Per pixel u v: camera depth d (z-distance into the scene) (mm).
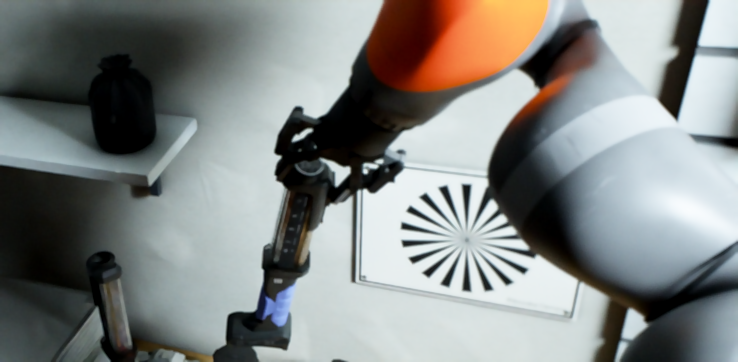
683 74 1046
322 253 1433
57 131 1412
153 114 1315
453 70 840
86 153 1350
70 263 1719
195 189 1471
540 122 738
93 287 1404
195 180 1460
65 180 1592
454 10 792
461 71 840
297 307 1526
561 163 723
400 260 1367
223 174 1427
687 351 622
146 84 1293
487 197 1240
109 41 1373
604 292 761
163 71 1361
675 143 706
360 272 1414
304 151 1057
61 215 1651
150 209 1542
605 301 1263
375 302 1445
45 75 1469
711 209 694
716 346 613
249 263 1515
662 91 1067
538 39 841
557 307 1295
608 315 1274
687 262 707
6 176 1654
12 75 1501
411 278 1377
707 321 630
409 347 1469
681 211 695
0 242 1775
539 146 736
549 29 852
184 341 1707
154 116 1320
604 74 740
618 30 1048
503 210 787
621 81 735
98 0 1338
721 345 612
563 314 1298
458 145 1220
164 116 1395
